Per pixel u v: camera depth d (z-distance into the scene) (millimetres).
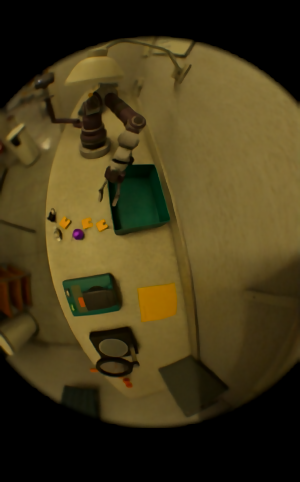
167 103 310
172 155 413
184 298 483
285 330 68
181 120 289
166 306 456
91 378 391
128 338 340
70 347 773
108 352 298
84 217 419
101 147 435
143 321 416
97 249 418
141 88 467
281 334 72
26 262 858
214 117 176
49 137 1106
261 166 132
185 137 308
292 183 82
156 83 296
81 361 596
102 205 448
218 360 246
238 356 164
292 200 91
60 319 879
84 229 413
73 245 391
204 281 366
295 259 92
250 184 169
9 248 762
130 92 676
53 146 1131
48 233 361
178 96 237
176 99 255
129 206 476
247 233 200
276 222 130
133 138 202
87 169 448
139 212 485
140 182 508
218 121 173
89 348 314
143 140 564
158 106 378
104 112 529
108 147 462
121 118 185
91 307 302
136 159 527
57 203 388
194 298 426
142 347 387
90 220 422
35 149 880
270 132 80
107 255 426
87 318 352
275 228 134
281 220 120
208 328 341
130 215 472
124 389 265
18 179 885
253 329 155
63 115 714
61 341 783
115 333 337
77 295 326
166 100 306
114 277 419
